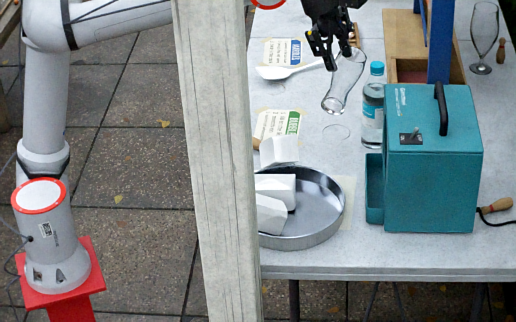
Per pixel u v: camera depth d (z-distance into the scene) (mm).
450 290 2582
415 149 1575
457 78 2102
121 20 1469
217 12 1216
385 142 1846
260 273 1644
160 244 2821
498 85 2136
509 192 1792
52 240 1692
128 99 3552
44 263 1724
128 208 2986
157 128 3368
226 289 1558
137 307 2592
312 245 1686
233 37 1239
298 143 1971
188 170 3139
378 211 1700
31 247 1704
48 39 1471
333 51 2307
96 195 3046
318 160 1917
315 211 1774
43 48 1504
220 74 1280
